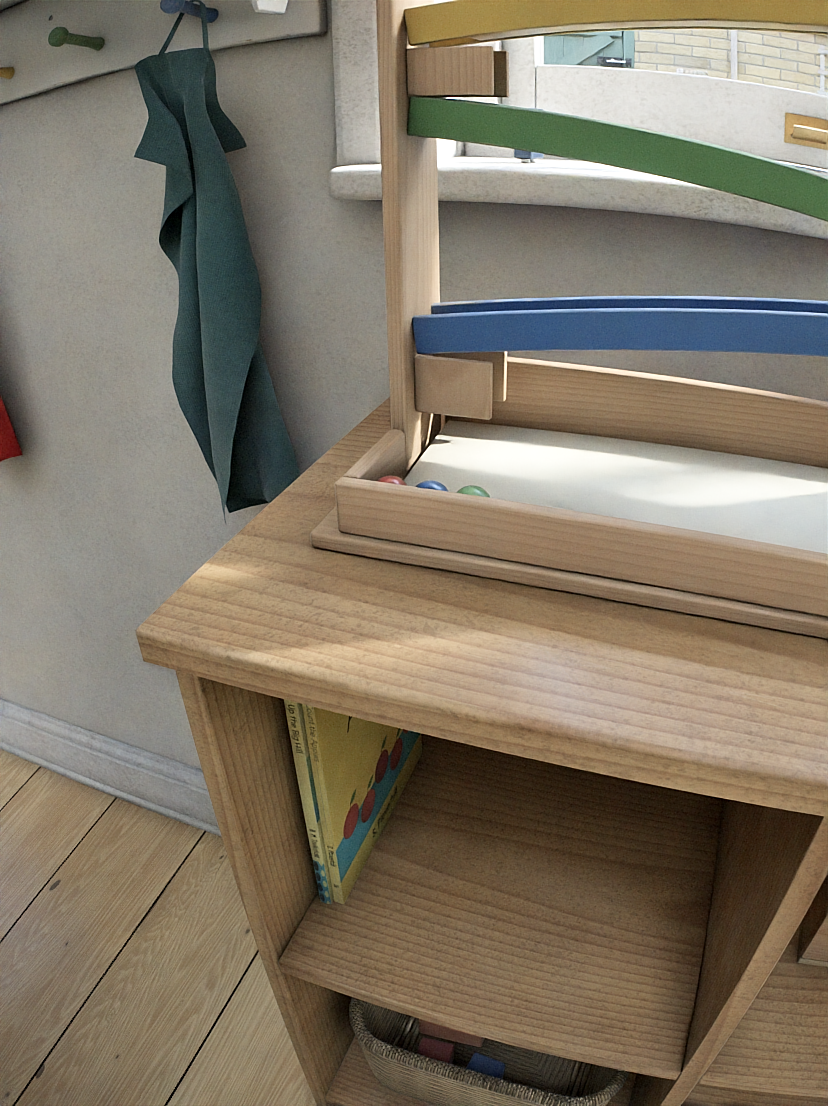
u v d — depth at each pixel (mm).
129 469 917
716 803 763
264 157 659
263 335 760
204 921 1097
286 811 603
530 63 648
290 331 747
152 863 1185
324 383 765
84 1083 851
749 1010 564
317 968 624
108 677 1158
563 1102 658
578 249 615
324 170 649
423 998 599
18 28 626
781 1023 548
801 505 457
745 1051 531
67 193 743
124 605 1053
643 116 642
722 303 447
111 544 998
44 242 786
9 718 1331
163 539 958
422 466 522
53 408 911
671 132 641
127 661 1118
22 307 845
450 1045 829
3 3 591
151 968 1022
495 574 440
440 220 641
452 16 375
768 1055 524
